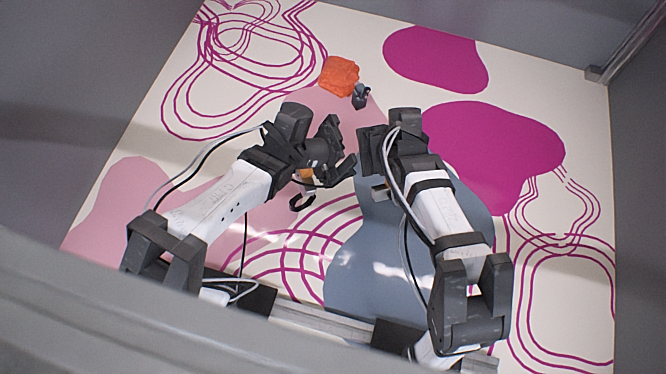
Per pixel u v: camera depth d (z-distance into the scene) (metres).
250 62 1.252
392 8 1.327
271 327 0.150
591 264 1.017
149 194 1.045
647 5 1.053
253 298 0.900
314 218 1.039
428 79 1.257
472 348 0.555
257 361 0.146
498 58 1.313
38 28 0.738
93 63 0.922
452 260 0.500
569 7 1.139
